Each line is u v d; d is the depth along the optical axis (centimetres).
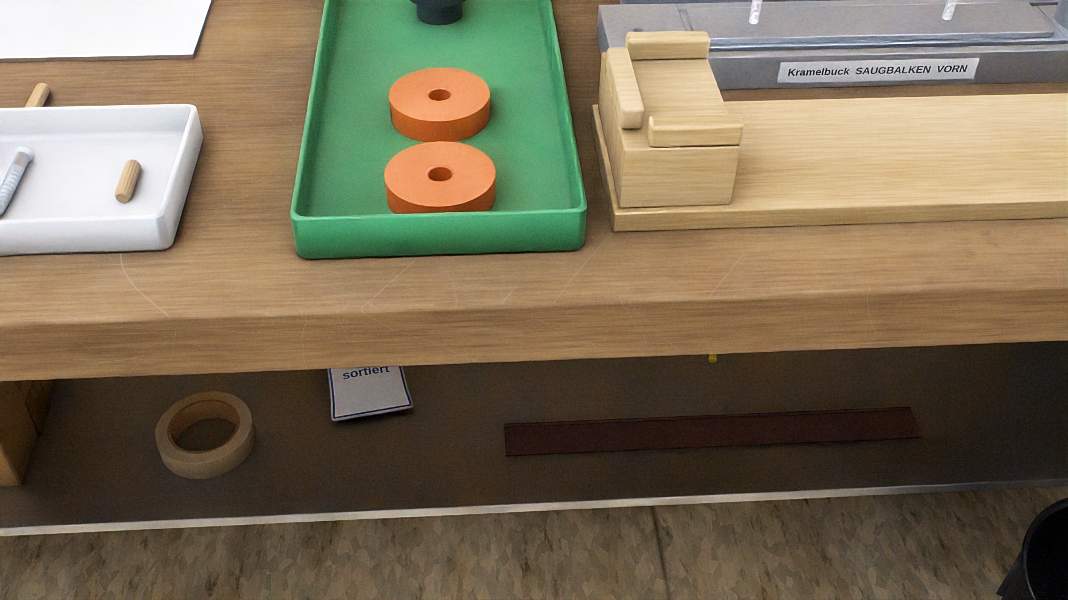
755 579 134.8
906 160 54.7
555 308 48.3
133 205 52.3
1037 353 135.6
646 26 63.0
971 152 55.4
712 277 49.5
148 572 134.3
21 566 134.7
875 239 51.8
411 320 48.2
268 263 49.8
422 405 127.5
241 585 133.1
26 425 119.3
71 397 127.7
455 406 127.5
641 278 49.4
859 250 51.1
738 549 138.1
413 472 120.0
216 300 47.8
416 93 57.8
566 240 50.1
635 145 49.3
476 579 134.3
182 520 114.8
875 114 58.0
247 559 136.0
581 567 135.8
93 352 48.2
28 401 119.9
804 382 131.2
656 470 120.6
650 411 127.3
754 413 126.2
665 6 64.9
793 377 131.8
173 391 128.6
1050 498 145.0
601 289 48.8
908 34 61.9
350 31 65.7
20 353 47.9
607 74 54.0
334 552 136.9
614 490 118.5
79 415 125.6
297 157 56.2
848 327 50.4
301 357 49.3
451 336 49.1
